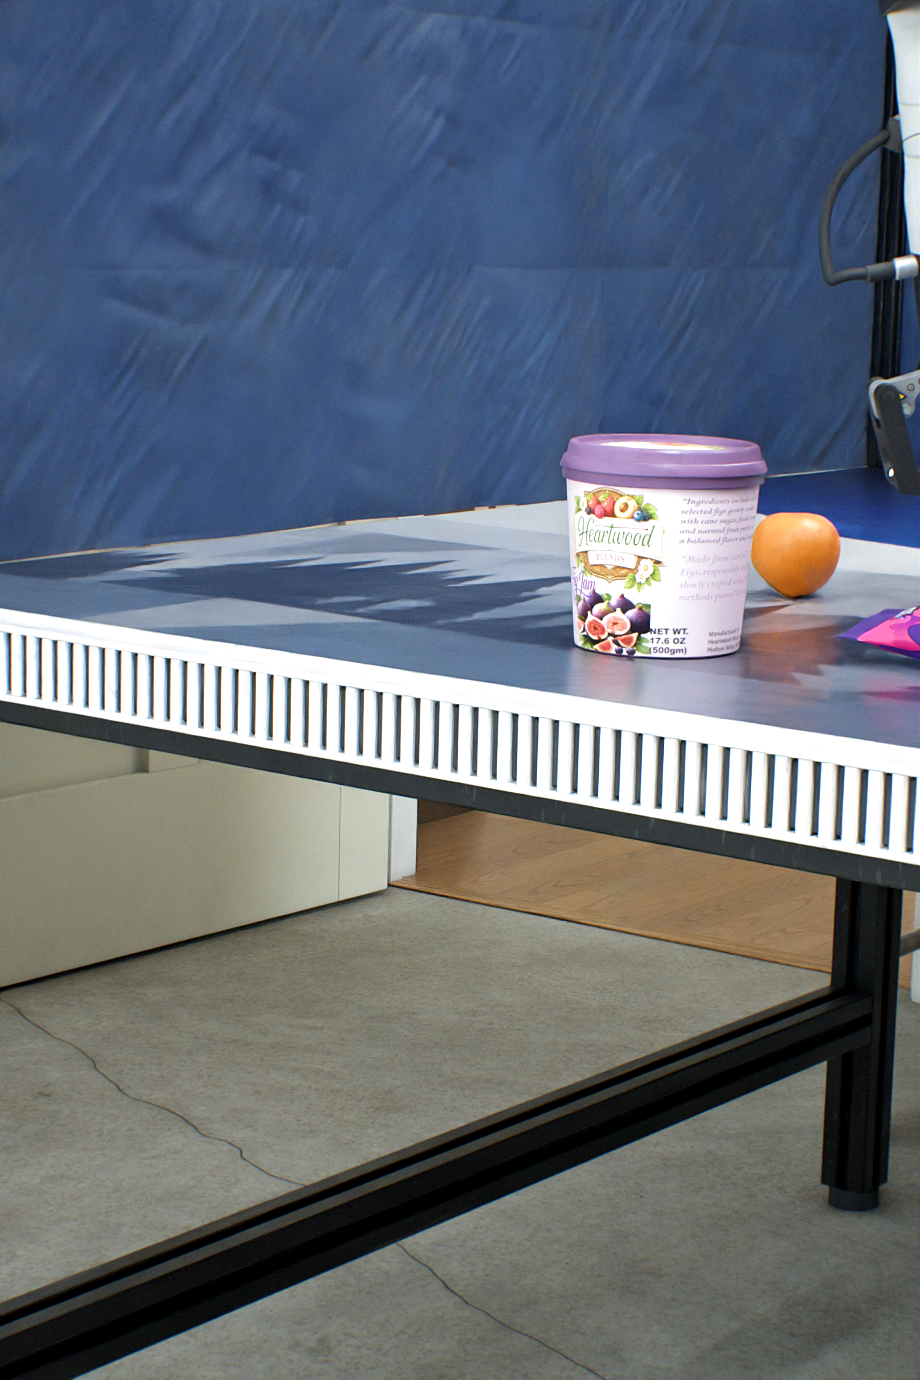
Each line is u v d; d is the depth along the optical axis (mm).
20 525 1932
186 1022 3462
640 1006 3585
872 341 2789
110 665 1619
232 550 2016
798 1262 2731
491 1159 2344
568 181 2365
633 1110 2526
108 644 1616
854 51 2698
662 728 1396
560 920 4001
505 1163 2380
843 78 2690
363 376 2207
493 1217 2828
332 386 2178
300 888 3975
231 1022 3467
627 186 2449
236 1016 3493
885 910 2824
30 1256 2692
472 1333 2538
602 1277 2679
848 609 1806
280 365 2118
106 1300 1997
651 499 1568
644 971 3748
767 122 2604
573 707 1447
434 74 2216
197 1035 3410
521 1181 2382
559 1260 2719
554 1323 2566
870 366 2791
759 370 2647
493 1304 2606
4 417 1906
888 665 1589
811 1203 2893
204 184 2030
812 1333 2559
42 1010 3495
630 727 1407
